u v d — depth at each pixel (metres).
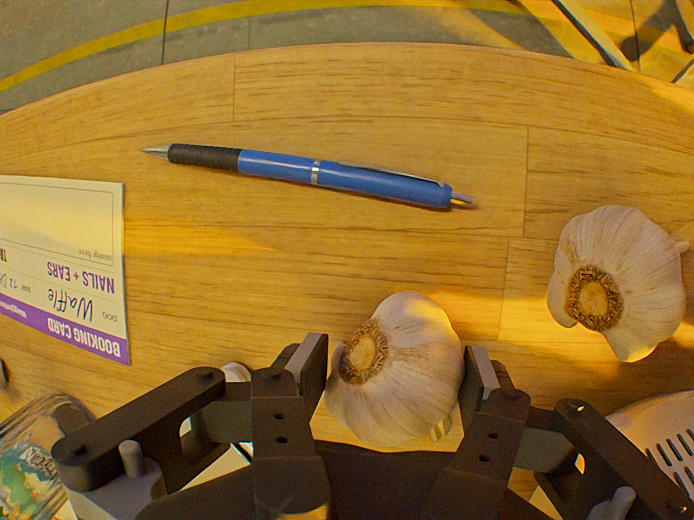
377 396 0.132
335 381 0.151
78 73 1.078
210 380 0.111
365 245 0.171
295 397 0.096
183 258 0.187
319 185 0.168
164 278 0.192
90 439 0.075
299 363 0.129
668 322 0.106
